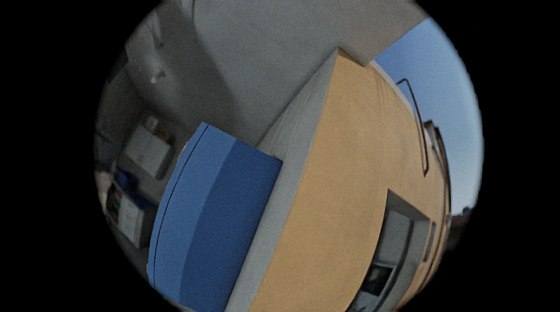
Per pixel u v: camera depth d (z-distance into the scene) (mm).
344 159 296
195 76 920
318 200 244
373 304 672
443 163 1311
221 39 579
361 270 240
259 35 530
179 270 183
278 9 390
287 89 813
